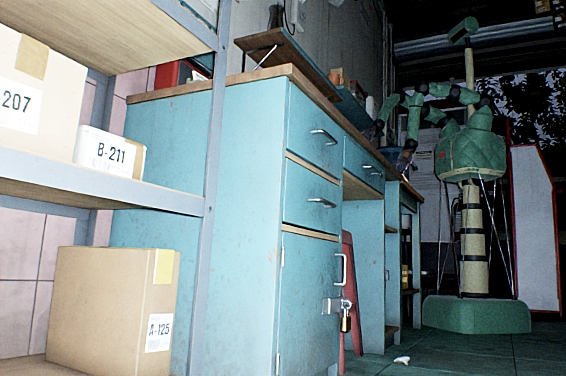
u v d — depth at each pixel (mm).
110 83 1108
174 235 996
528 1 3889
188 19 823
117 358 748
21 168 517
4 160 498
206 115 1024
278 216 874
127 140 764
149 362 749
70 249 872
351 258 1557
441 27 4432
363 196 1643
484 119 2489
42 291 932
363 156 1448
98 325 786
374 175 1566
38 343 915
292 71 929
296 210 947
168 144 1065
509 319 2271
